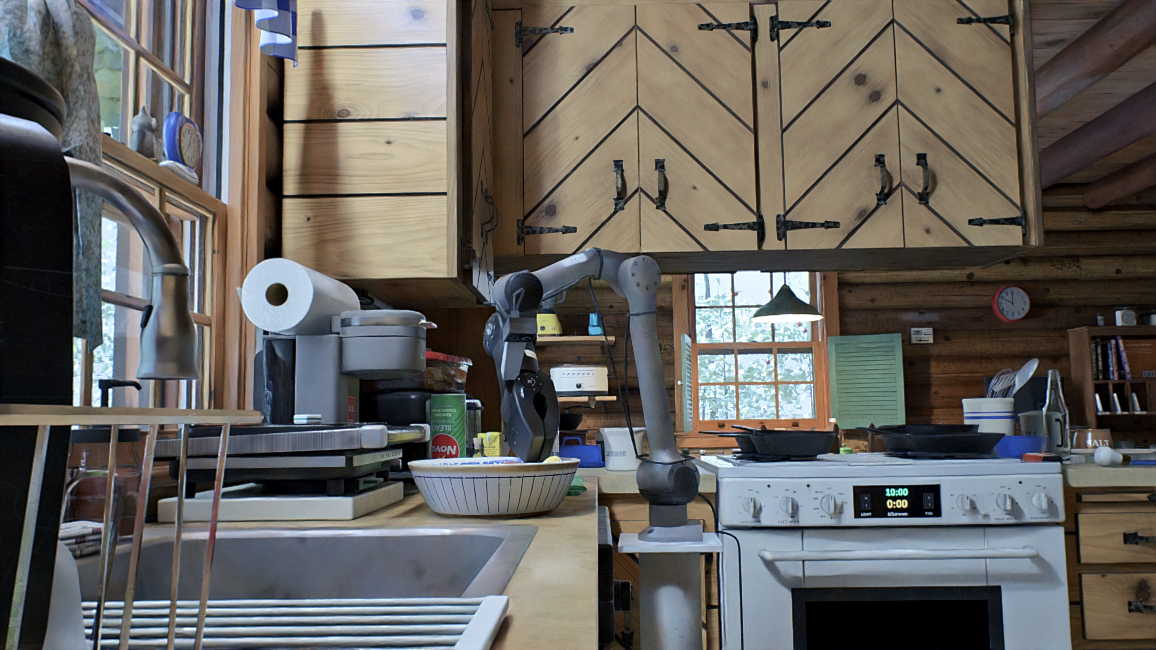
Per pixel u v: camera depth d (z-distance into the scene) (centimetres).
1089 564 220.5
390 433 134.0
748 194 250.9
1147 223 593.8
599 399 551.6
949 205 249.5
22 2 100.9
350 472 131.2
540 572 82.8
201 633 30.7
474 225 209.4
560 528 115.8
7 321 21.8
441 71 201.9
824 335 589.6
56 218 23.1
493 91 257.3
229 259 178.4
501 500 127.3
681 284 592.6
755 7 258.0
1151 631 216.8
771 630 216.1
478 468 125.6
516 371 145.5
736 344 593.6
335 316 173.4
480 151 223.0
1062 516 216.1
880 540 217.6
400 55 202.4
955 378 586.7
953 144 251.0
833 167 251.2
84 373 130.6
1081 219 593.9
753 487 217.4
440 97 201.4
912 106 252.2
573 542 102.6
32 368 22.1
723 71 254.2
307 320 166.8
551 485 130.1
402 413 197.5
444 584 114.3
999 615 215.3
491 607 60.9
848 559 211.9
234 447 129.0
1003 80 252.4
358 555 115.1
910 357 589.9
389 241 198.6
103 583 34.2
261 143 183.7
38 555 22.3
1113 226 595.0
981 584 216.2
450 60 202.1
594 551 95.4
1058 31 357.1
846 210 249.9
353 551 115.1
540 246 250.7
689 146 252.4
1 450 21.5
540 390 143.8
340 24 203.3
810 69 253.7
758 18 257.7
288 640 52.9
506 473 126.2
